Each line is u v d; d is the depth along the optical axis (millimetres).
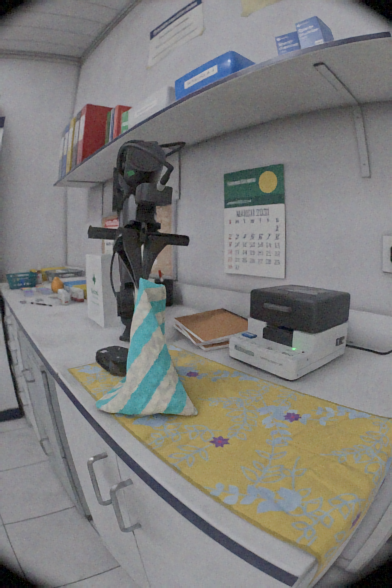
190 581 297
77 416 525
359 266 643
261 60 741
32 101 1800
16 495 995
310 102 605
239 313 935
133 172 429
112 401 376
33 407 1225
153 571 413
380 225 586
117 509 351
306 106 633
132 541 453
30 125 1848
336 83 473
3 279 1920
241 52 790
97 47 1717
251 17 715
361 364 526
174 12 1007
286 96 594
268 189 814
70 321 890
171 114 744
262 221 846
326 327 514
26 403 1435
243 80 538
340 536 164
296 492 228
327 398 413
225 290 973
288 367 476
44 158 1992
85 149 1246
